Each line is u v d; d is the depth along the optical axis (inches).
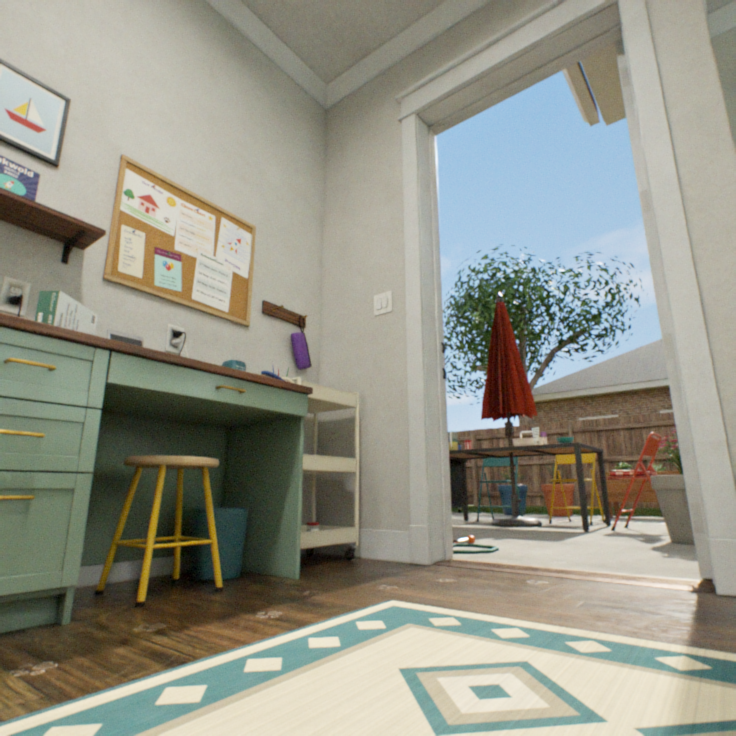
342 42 114.29
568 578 70.45
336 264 114.89
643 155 79.98
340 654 37.30
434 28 108.23
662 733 24.92
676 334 67.20
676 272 68.70
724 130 69.10
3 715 27.54
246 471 82.35
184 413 72.69
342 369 106.98
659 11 78.28
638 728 25.46
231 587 64.79
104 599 57.71
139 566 71.80
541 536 137.95
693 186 70.19
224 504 84.34
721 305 65.24
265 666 34.78
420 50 111.17
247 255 98.43
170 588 64.26
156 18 89.95
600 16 85.62
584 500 154.38
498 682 31.69
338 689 30.66
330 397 91.17
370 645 39.48
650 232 80.34
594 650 38.02
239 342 94.02
